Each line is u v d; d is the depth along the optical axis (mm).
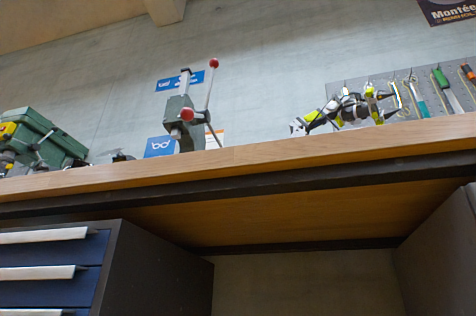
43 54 2531
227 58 1781
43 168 1057
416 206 680
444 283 536
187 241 1027
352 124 1272
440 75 1227
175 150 1508
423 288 649
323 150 477
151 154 1537
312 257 1050
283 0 1932
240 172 532
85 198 619
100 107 1889
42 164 1030
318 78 1487
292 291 1011
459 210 451
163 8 2070
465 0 1476
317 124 1115
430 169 452
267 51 1709
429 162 453
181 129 869
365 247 952
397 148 450
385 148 451
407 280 761
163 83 1827
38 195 647
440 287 556
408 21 1516
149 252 641
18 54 2678
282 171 518
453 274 496
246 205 689
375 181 494
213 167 522
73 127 1860
